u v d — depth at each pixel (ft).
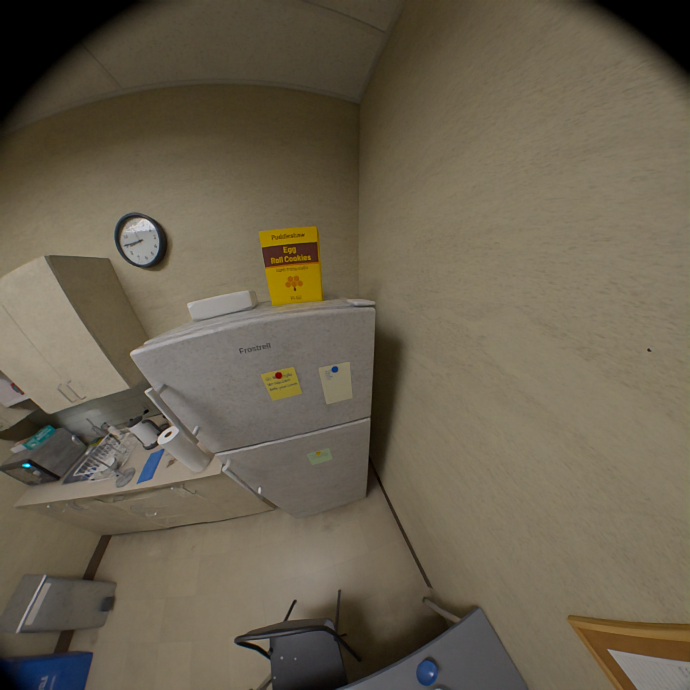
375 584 2.870
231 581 2.521
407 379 2.271
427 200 1.045
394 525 4.042
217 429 1.468
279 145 1.230
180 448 1.863
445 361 1.516
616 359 0.392
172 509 2.483
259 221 1.861
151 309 1.821
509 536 1.009
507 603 0.930
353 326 1.412
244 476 2.076
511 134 0.340
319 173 1.676
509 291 0.791
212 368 1.127
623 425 0.388
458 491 1.630
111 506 1.675
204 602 1.990
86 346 1.014
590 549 0.456
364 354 1.633
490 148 0.462
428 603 2.261
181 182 1.044
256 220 1.834
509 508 1.025
